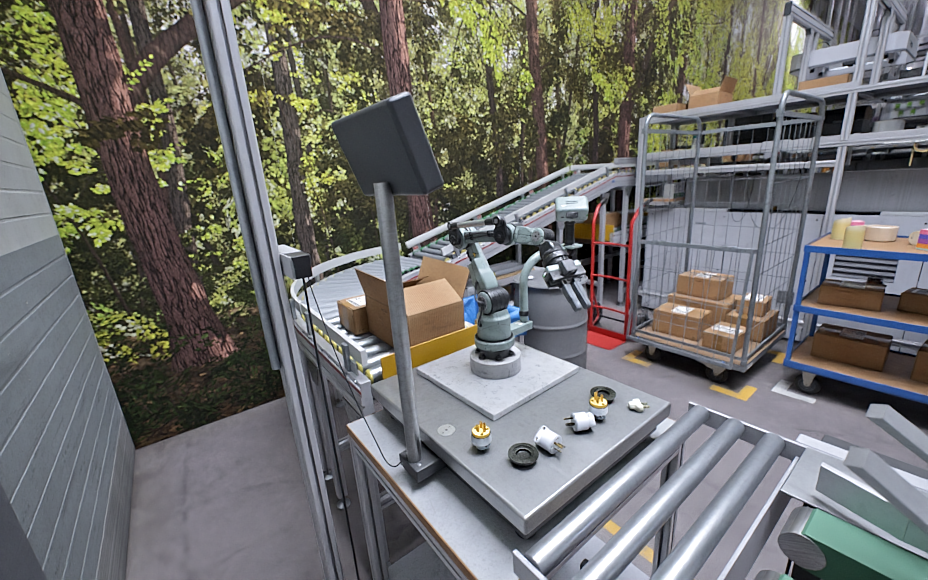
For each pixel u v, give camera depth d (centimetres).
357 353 113.2
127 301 207.7
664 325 280.8
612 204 457.6
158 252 211.9
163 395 225.2
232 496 183.2
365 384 113.5
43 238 162.7
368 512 113.8
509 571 65.5
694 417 86.9
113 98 190.4
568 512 76.1
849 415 211.9
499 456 78.2
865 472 40.9
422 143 59.6
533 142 368.9
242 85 80.6
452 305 127.9
